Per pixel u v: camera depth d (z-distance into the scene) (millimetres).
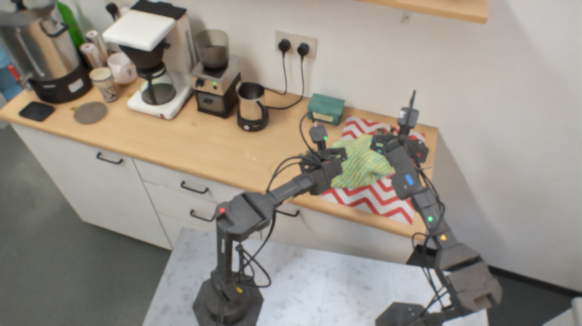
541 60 1173
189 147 1383
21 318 1863
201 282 1228
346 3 1235
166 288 1213
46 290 1951
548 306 1964
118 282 1986
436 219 850
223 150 1378
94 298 1931
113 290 1959
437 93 1372
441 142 1529
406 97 1426
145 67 1339
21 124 1466
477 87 1306
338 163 1057
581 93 1209
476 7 950
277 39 1408
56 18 1330
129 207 1767
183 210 1612
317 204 1243
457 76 1299
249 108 1358
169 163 1339
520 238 1800
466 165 1576
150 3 1371
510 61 1205
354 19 1266
